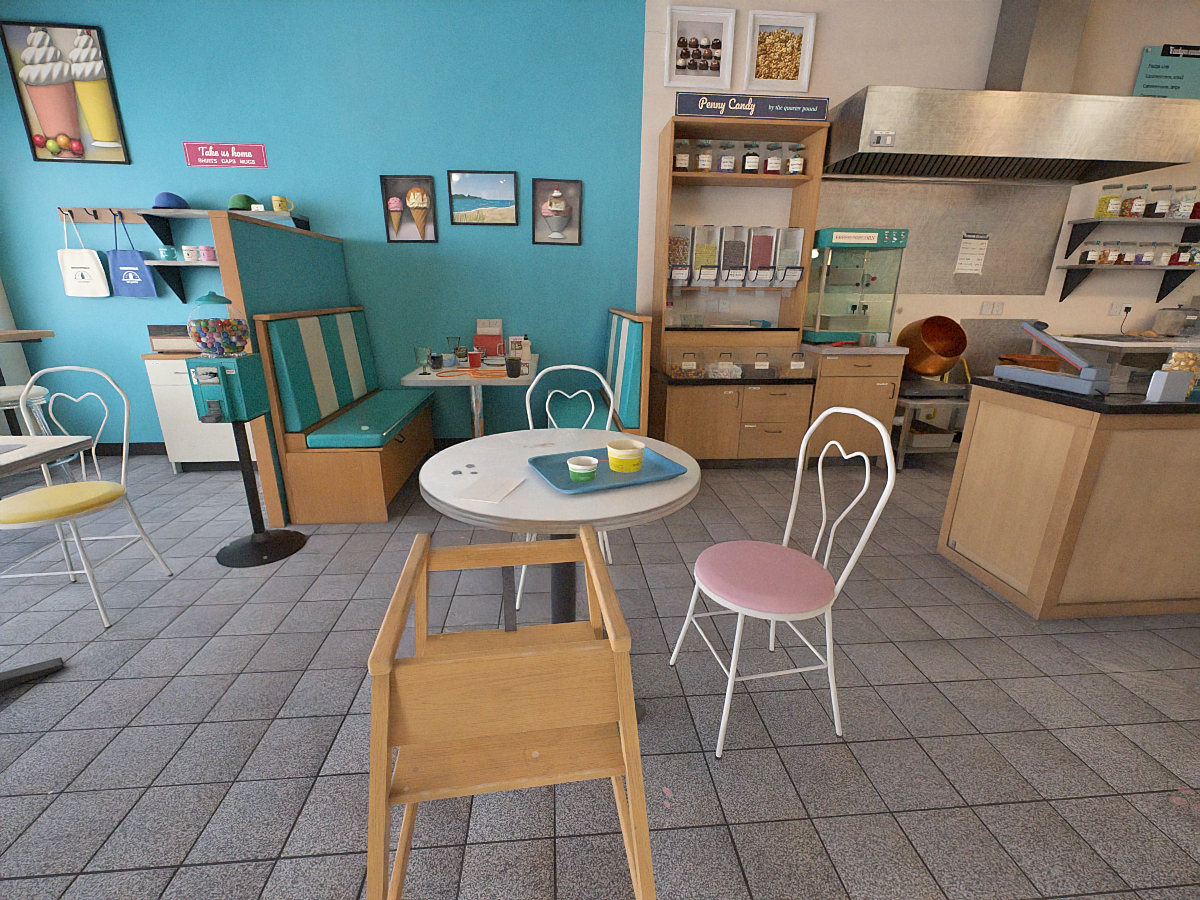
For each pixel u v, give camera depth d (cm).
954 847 118.8
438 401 393.8
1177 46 360.5
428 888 109.7
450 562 102.7
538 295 377.1
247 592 215.1
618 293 381.3
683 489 126.1
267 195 344.4
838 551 253.7
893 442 380.9
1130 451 185.1
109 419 378.0
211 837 119.4
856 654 181.7
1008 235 392.0
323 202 348.3
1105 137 306.4
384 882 77.3
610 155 354.1
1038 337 206.4
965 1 344.5
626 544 258.7
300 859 115.0
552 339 387.2
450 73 332.7
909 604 211.2
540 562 105.7
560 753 83.3
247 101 328.2
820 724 152.2
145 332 362.8
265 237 259.7
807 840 120.0
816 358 348.8
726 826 123.0
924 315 405.1
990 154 303.9
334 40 322.6
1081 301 412.3
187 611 202.1
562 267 372.8
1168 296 417.0
